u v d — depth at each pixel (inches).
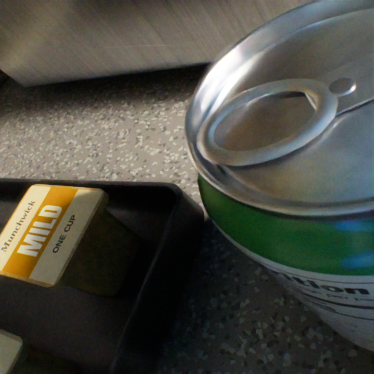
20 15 10.68
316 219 2.53
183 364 7.00
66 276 6.81
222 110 3.28
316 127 2.81
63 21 10.39
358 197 2.48
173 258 7.41
